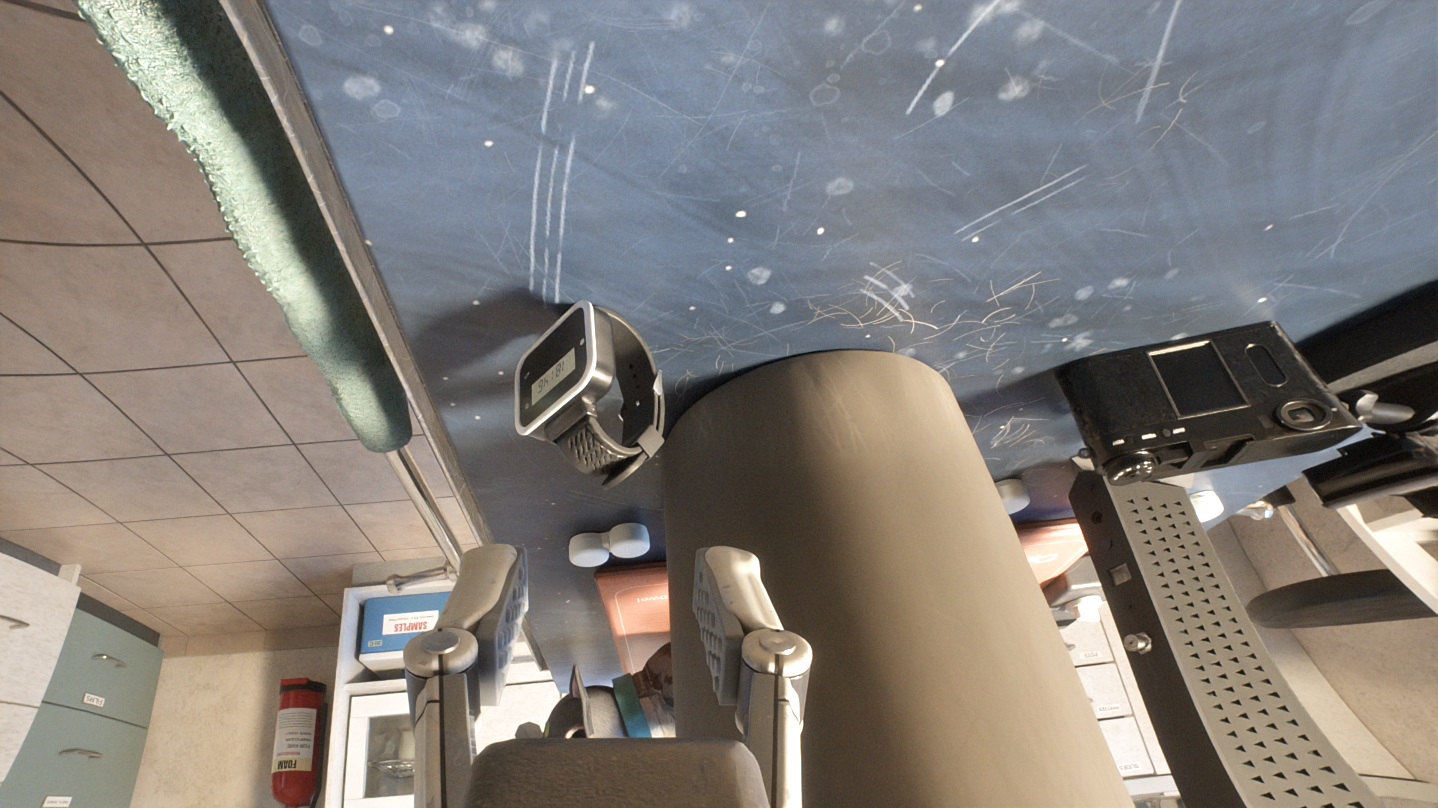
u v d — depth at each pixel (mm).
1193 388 360
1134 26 228
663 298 312
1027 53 229
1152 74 242
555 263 290
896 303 330
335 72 214
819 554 290
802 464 316
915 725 244
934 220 289
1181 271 327
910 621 266
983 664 257
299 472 1796
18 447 1596
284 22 201
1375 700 2018
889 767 239
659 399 313
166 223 1128
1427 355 373
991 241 301
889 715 248
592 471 293
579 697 634
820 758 251
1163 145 266
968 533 296
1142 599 423
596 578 553
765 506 314
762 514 313
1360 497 364
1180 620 417
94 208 1098
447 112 229
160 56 240
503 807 51
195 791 2454
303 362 1449
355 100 222
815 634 273
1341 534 2019
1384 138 284
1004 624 272
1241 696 398
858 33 219
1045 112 249
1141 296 340
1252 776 377
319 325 356
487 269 289
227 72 258
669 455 393
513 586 145
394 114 228
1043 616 293
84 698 2228
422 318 309
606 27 211
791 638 126
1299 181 292
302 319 350
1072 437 454
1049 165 269
